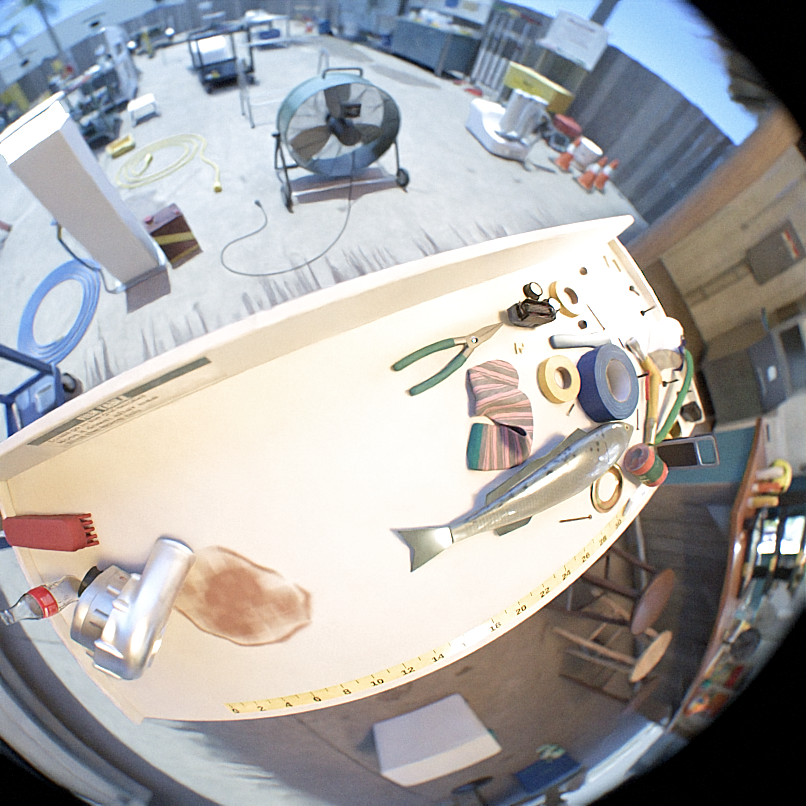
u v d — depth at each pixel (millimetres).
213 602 297
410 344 412
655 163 1388
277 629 292
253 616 295
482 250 336
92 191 784
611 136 1673
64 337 1275
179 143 1795
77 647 214
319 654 281
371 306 359
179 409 369
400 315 423
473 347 404
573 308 431
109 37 988
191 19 4290
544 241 366
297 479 355
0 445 227
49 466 325
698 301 1527
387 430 378
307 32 3593
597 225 389
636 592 526
